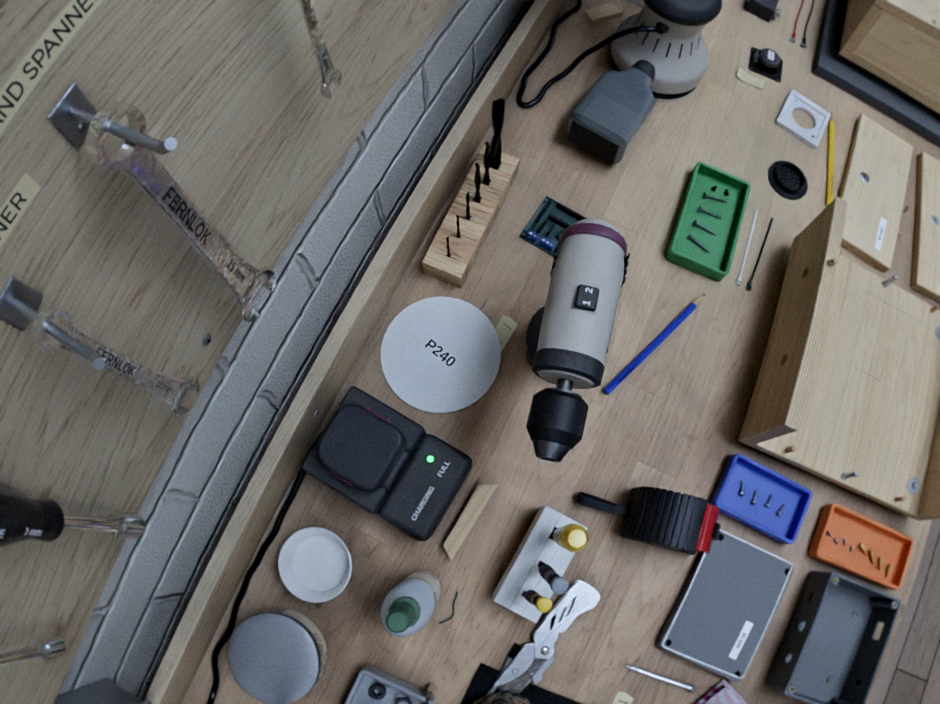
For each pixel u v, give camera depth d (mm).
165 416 351
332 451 514
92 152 183
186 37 227
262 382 554
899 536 556
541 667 544
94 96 197
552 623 562
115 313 268
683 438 610
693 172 677
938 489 529
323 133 385
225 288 359
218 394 480
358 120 423
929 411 580
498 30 724
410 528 542
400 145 612
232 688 543
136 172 208
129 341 288
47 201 198
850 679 523
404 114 583
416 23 429
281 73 308
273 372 569
